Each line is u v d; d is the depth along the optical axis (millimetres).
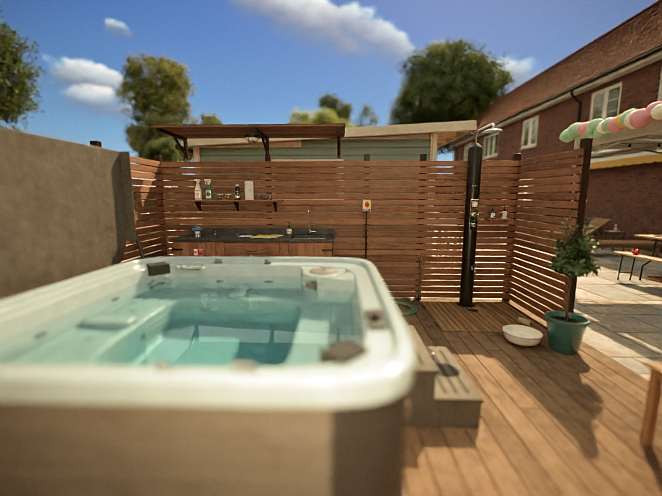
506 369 2754
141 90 40870
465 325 3689
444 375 2289
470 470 1740
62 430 1024
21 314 1652
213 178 4396
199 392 963
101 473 1044
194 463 1026
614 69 9303
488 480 1679
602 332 3501
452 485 1650
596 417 2156
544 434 2002
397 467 1110
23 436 1032
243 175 4378
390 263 4487
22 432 1029
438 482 1667
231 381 961
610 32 12999
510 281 4463
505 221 4299
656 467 1758
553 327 3039
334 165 4322
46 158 2145
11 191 1917
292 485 1027
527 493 1605
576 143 5887
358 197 4372
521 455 1840
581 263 2850
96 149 2585
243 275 2792
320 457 1009
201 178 4401
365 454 1026
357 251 4477
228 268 2795
